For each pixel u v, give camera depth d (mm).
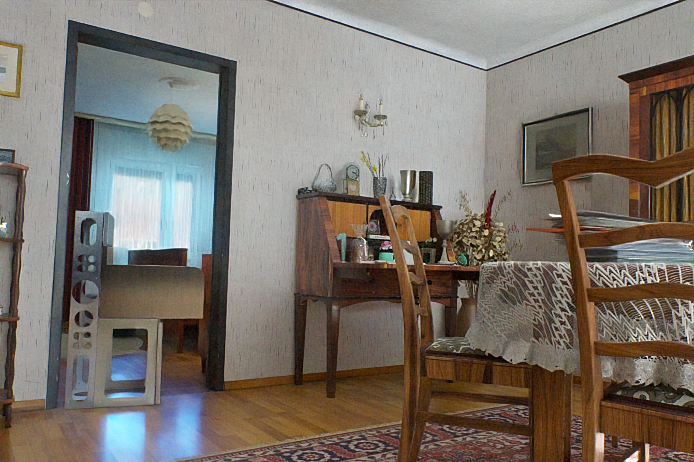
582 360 1261
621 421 1221
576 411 3150
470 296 4218
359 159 4038
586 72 4029
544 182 4238
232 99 3486
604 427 1246
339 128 3947
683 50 3482
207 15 3422
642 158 3185
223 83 3548
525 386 1713
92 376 2924
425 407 2171
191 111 6665
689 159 1038
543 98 4322
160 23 3259
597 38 3972
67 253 6777
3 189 2795
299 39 3784
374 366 4061
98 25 3068
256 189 3573
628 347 1193
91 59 5037
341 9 3911
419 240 3985
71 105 2970
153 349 3028
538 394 1508
